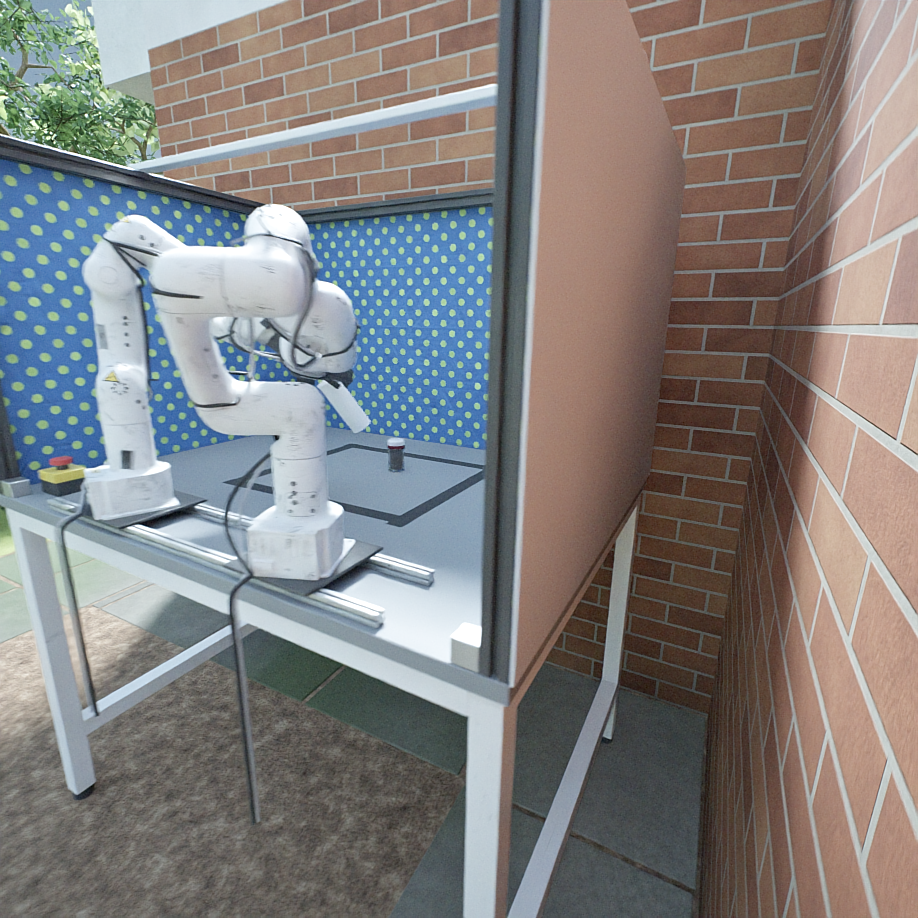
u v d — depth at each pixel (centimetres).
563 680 185.9
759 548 97.2
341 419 189.8
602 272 66.0
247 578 72.3
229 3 196.3
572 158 50.0
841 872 32.4
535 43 41.5
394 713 169.0
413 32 165.8
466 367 159.6
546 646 73.1
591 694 179.2
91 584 247.4
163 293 57.4
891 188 44.0
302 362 83.1
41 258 118.2
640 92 70.5
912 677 26.4
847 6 90.3
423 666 63.0
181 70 214.7
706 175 137.5
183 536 95.0
